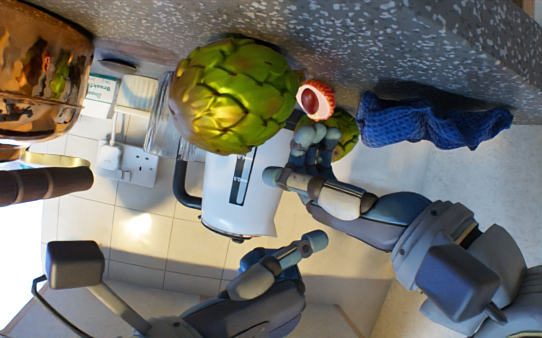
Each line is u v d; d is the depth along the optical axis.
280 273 0.193
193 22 0.150
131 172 0.617
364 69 0.166
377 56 0.140
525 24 0.102
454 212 0.145
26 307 0.450
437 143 0.173
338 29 0.121
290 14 0.117
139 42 0.212
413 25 0.096
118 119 0.629
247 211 0.434
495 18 0.097
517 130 0.533
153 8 0.136
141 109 0.406
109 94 0.481
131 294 0.632
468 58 0.106
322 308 0.779
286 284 0.187
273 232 0.474
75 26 0.186
